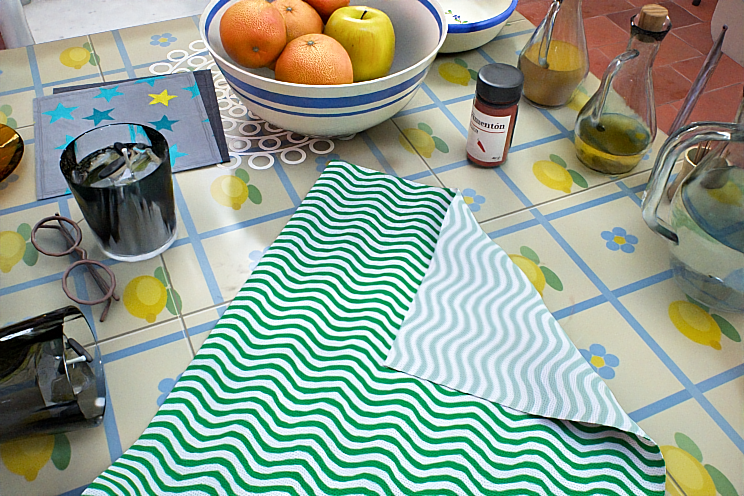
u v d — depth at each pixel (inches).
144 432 19.01
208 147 27.68
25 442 18.79
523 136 28.84
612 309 22.49
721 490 18.29
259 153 27.63
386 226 24.86
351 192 26.09
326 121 25.20
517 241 24.55
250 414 19.45
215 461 18.45
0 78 30.93
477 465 18.57
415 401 19.89
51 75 31.19
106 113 29.14
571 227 25.11
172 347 21.06
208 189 26.09
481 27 31.18
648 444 18.58
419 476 18.32
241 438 18.88
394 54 30.06
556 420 19.57
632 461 18.75
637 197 26.34
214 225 24.76
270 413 19.51
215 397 19.83
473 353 21.05
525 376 20.34
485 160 26.90
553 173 27.21
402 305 22.34
